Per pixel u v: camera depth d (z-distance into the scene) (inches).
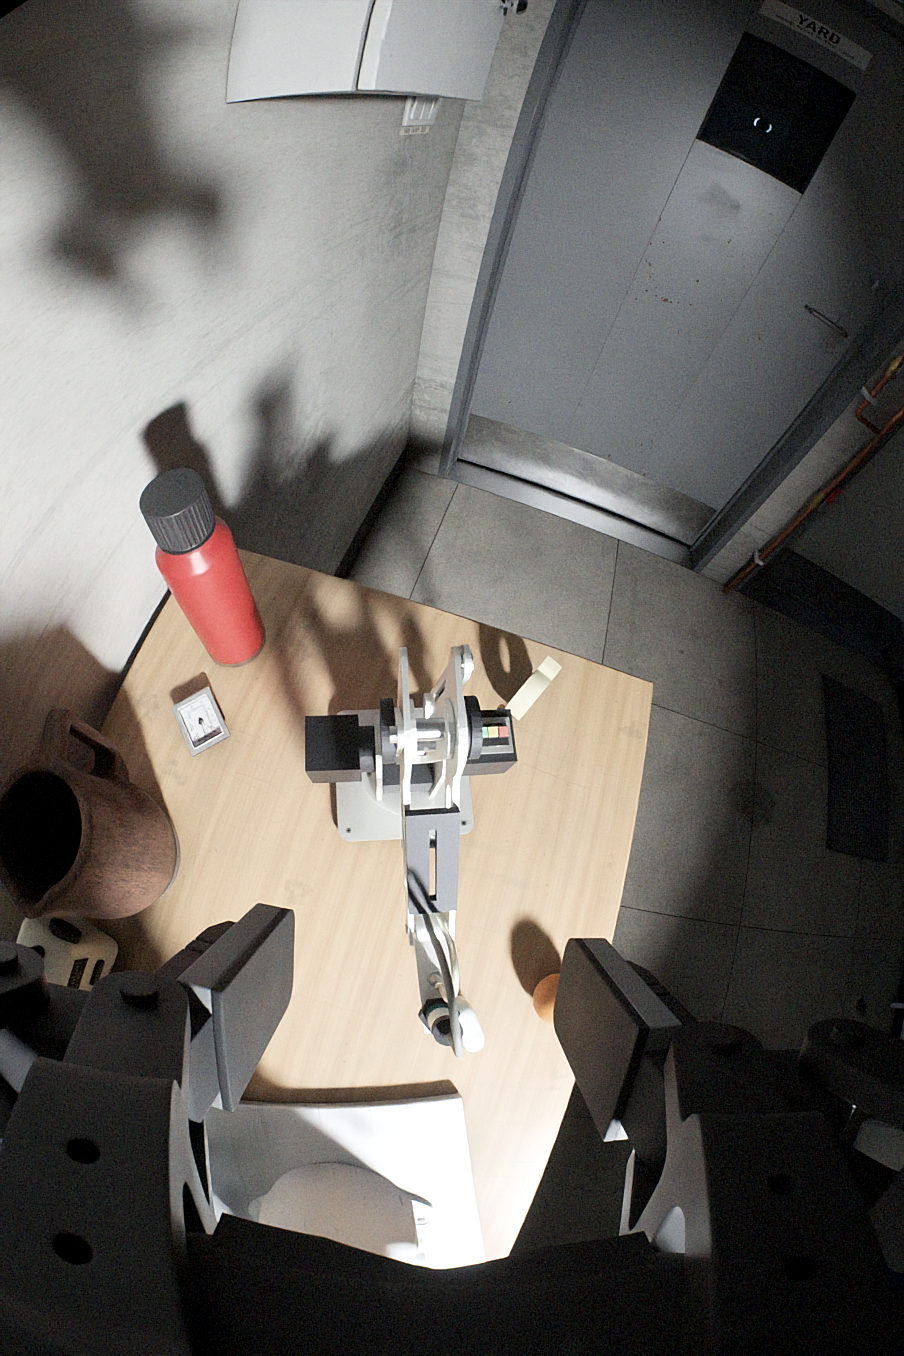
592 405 52.38
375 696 20.36
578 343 45.36
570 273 37.88
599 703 22.22
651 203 28.29
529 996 16.76
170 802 16.97
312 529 38.49
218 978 2.02
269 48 4.46
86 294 8.30
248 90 6.16
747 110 70.00
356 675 20.56
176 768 17.53
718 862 49.98
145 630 19.98
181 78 4.04
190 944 2.53
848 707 63.18
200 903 15.79
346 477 41.81
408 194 23.66
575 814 20.00
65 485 11.76
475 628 22.50
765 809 53.72
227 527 14.31
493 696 21.36
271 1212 9.44
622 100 18.75
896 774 60.96
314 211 16.29
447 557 58.61
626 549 65.05
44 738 10.77
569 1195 32.27
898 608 61.34
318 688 20.02
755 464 51.66
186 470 12.03
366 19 3.89
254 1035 2.31
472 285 38.12
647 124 20.51
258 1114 12.47
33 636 12.55
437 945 9.08
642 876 47.93
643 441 54.80
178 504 11.53
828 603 67.27
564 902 18.48
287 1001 3.09
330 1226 8.50
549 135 24.11
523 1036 16.06
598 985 2.68
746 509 53.66
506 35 12.57
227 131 7.87
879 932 49.76
